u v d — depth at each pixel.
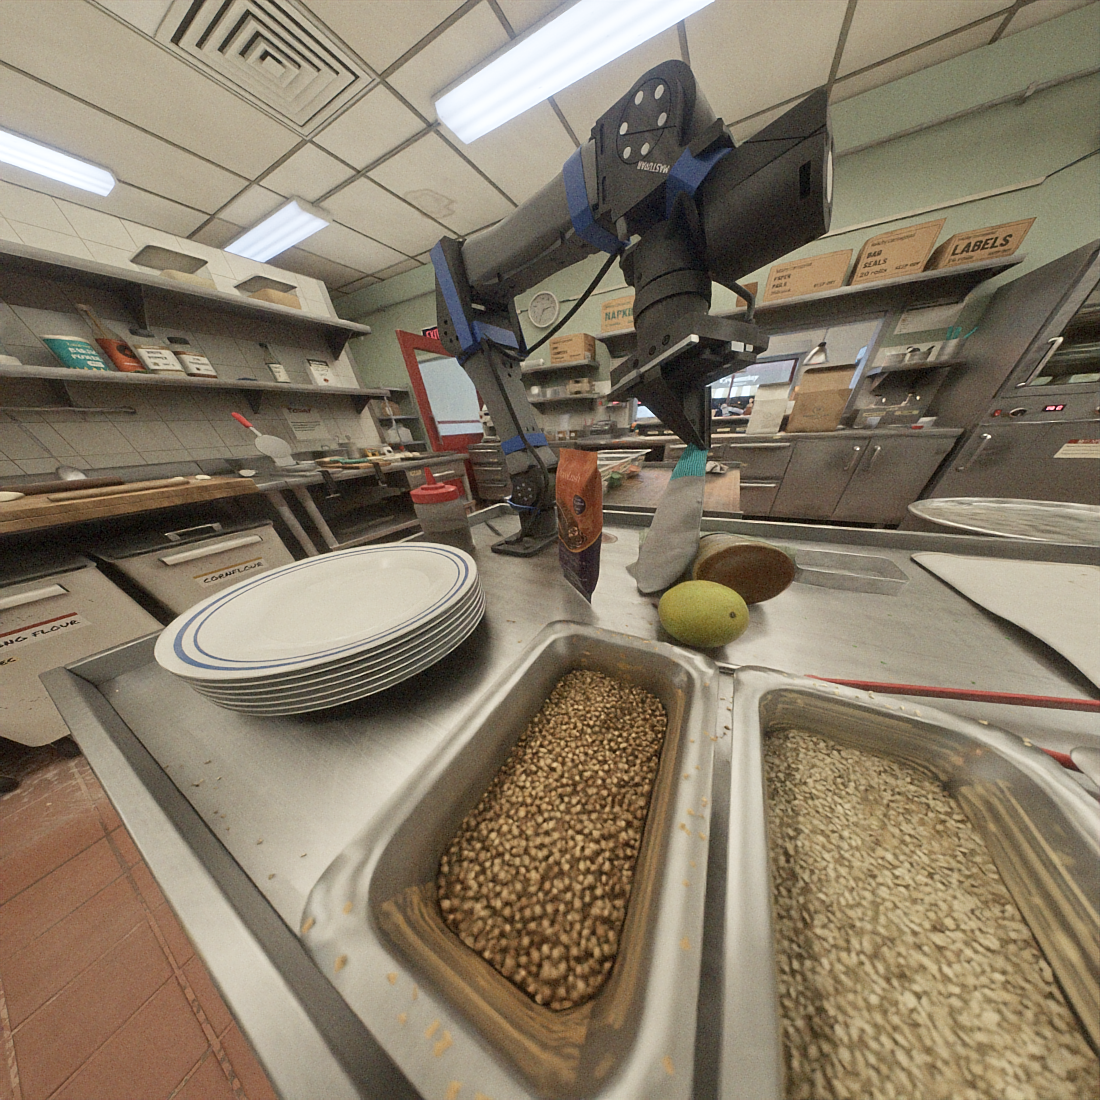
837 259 1.789
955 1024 0.080
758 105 1.638
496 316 0.384
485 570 0.424
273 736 0.203
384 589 0.294
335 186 2.001
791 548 0.357
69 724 0.192
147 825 0.138
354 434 2.074
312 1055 0.084
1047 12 1.314
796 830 0.123
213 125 1.574
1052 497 1.662
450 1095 0.064
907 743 0.140
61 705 0.207
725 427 2.433
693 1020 0.071
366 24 1.223
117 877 0.674
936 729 0.133
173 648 0.205
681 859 0.096
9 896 0.654
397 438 4.053
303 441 1.836
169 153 1.711
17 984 0.544
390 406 3.837
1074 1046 0.079
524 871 0.115
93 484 1.068
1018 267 1.698
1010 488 1.709
